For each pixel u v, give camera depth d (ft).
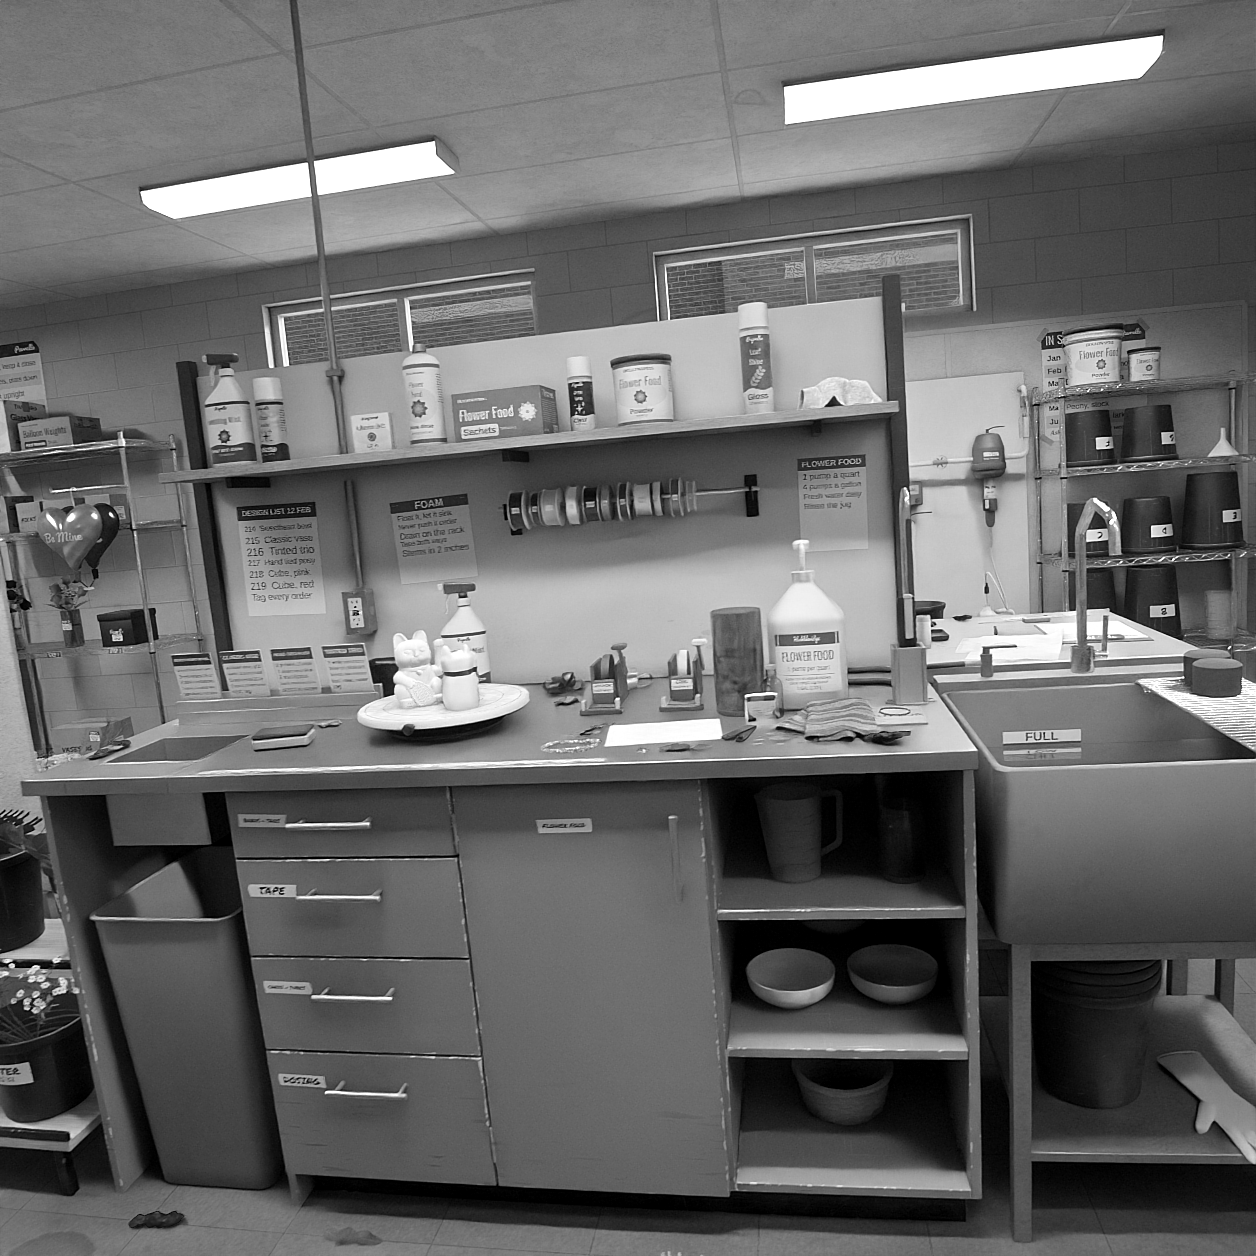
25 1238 6.007
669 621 7.337
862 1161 5.671
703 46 9.376
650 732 5.752
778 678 5.985
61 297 16.737
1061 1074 5.662
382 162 11.255
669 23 8.847
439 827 5.476
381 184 12.573
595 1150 5.640
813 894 5.459
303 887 5.690
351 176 11.526
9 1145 6.352
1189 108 11.997
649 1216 5.843
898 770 4.917
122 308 16.771
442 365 7.321
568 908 5.420
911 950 6.059
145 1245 5.891
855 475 6.935
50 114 9.500
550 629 7.506
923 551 15.074
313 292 16.140
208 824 6.042
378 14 8.222
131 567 17.539
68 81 8.847
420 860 5.529
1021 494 14.693
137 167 11.150
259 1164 6.294
